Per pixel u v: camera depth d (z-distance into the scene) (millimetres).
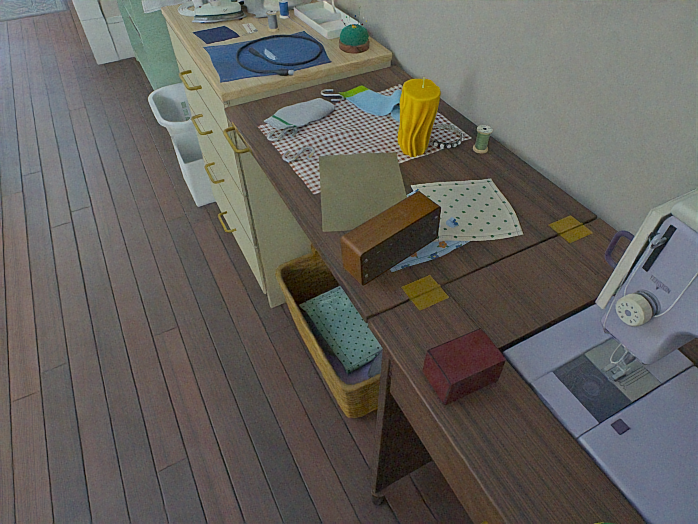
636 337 482
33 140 2311
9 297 1648
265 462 1263
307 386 1413
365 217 787
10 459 1271
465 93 1027
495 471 510
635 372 591
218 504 1193
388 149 921
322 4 1355
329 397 1389
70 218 1925
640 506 487
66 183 2081
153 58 2164
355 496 1205
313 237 756
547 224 774
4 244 1825
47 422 1341
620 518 478
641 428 542
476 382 553
